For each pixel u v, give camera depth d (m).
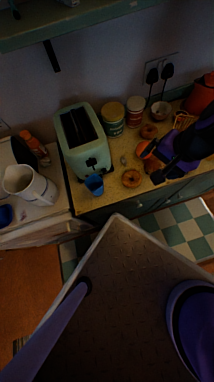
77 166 0.454
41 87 0.501
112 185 0.565
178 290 0.332
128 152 0.621
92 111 0.481
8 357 1.052
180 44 0.514
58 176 0.628
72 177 0.604
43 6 0.298
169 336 0.321
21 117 0.578
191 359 0.242
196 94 0.594
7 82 0.458
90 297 0.370
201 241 1.203
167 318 0.321
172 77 0.624
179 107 0.694
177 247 1.207
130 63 0.520
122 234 0.424
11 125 0.595
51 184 0.505
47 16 0.270
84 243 1.316
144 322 0.336
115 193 0.549
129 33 0.441
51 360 0.329
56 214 0.568
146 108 0.720
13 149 0.510
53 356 0.331
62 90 0.532
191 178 0.562
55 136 0.722
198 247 1.187
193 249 1.186
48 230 0.609
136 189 0.545
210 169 0.540
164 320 0.333
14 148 0.513
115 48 0.465
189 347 0.246
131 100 0.587
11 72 0.439
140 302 0.352
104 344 0.329
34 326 1.109
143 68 0.551
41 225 0.546
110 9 0.261
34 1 0.321
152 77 0.563
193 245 1.198
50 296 1.178
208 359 0.214
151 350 0.315
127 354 0.317
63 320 0.214
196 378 0.266
